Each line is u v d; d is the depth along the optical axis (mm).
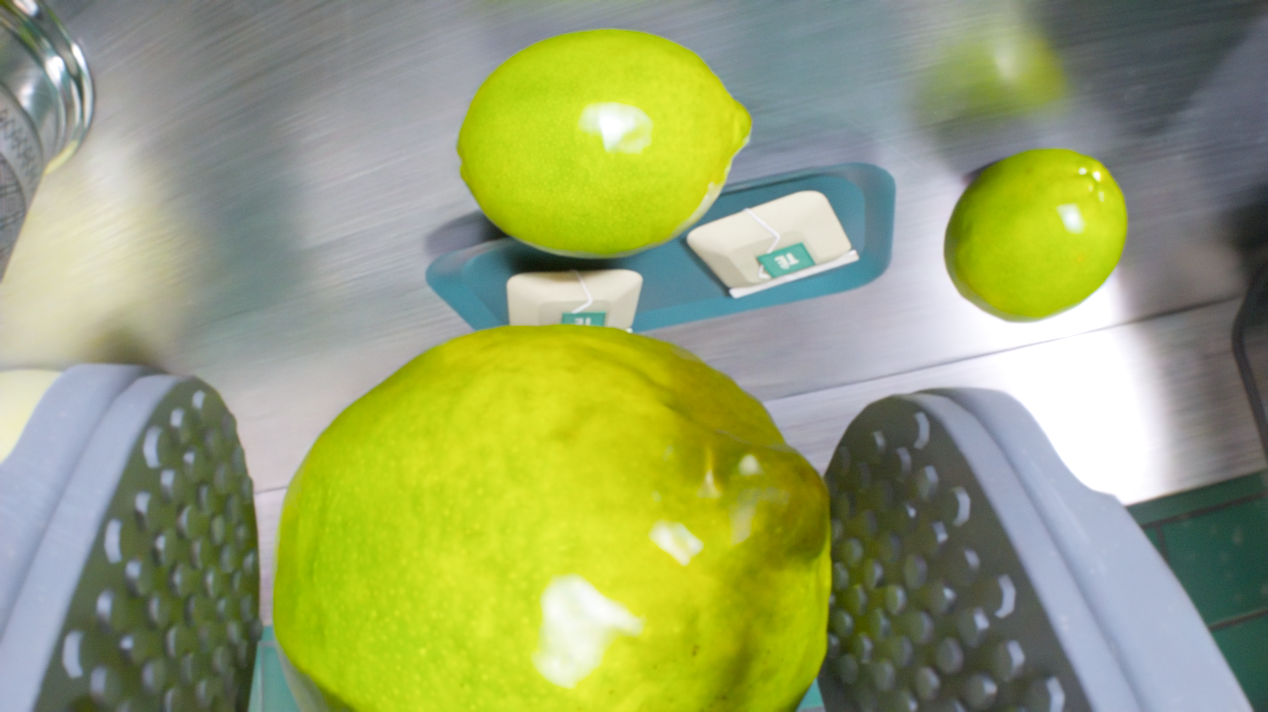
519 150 164
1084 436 373
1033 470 54
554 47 167
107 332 305
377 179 235
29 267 253
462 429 60
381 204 247
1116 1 180
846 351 389
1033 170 219
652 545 57
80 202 224
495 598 54
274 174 227
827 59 203
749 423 68
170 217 239
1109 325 387
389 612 56
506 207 174
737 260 272
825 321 355
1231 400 349
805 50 199
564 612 54
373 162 228
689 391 70
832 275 308
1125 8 182
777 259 270
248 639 71
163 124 199
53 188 215
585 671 53
